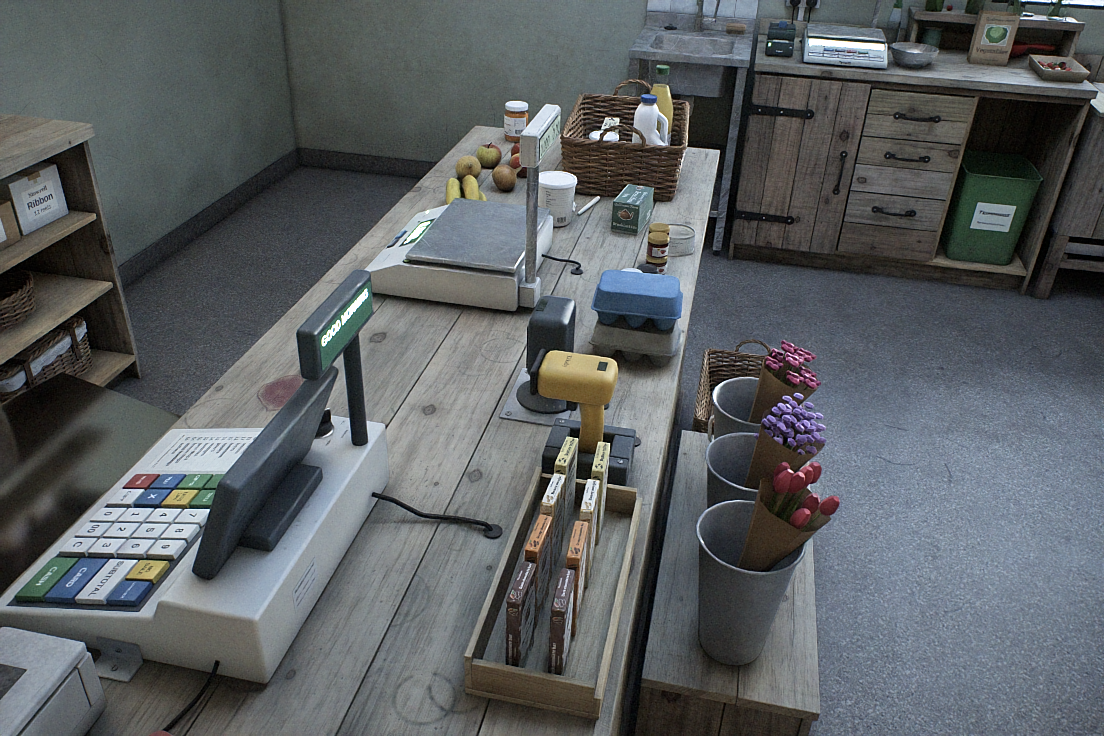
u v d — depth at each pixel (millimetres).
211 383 3182
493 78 4647
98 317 3084
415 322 1717
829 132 3820
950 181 3830
